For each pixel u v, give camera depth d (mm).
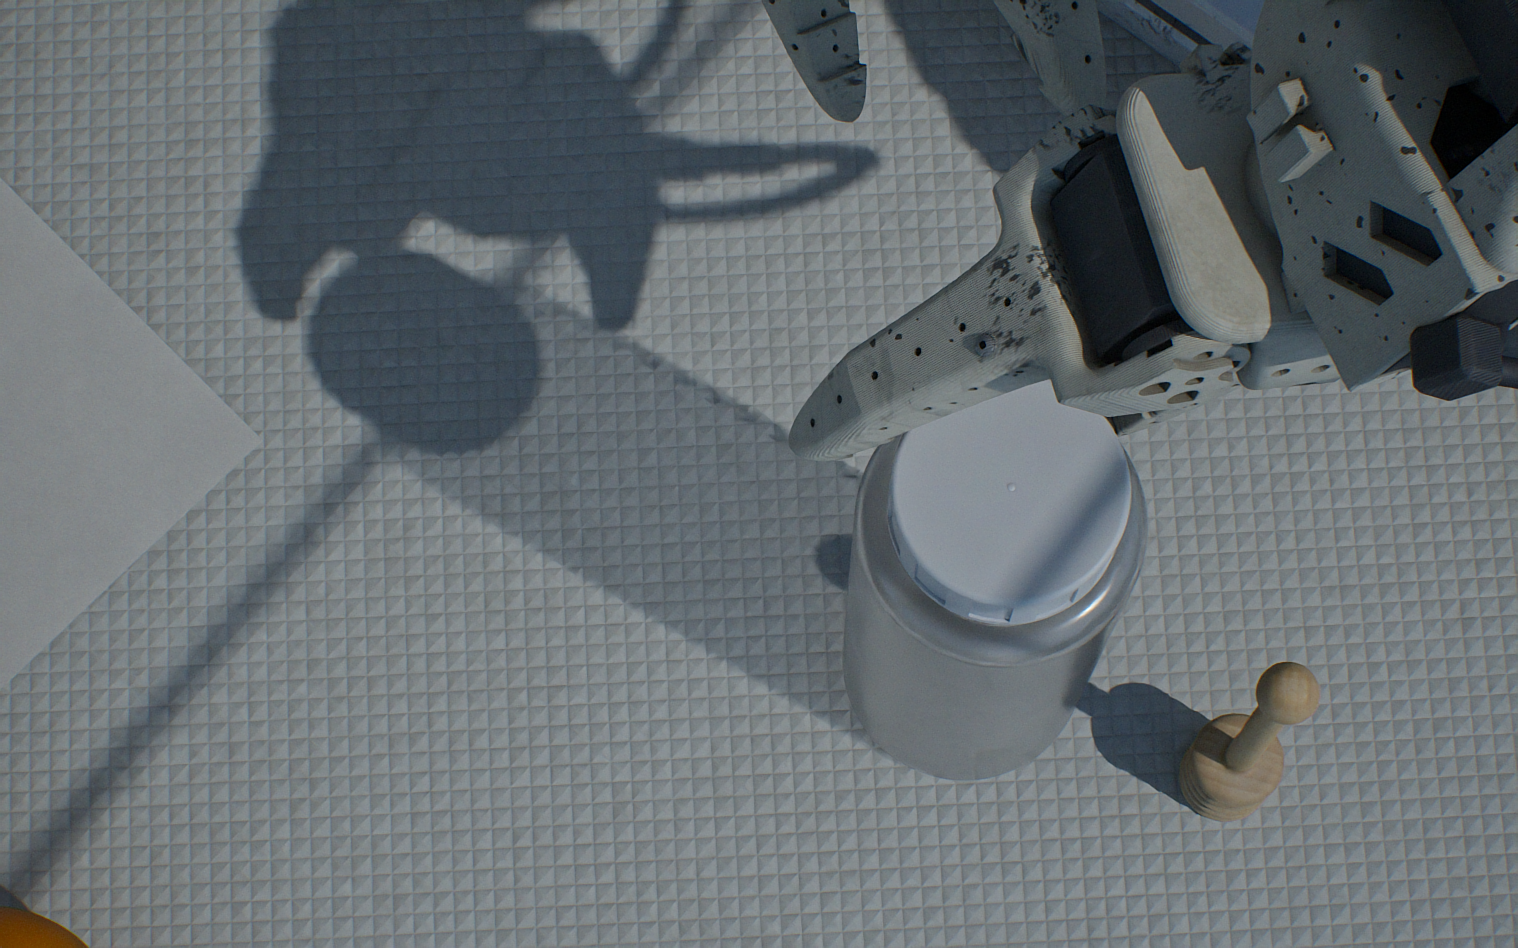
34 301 752
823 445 573
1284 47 504
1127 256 525
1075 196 537
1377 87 489
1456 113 497
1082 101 580
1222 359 527
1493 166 475
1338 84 495
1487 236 480
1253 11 726
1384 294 502
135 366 748
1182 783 722
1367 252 499
